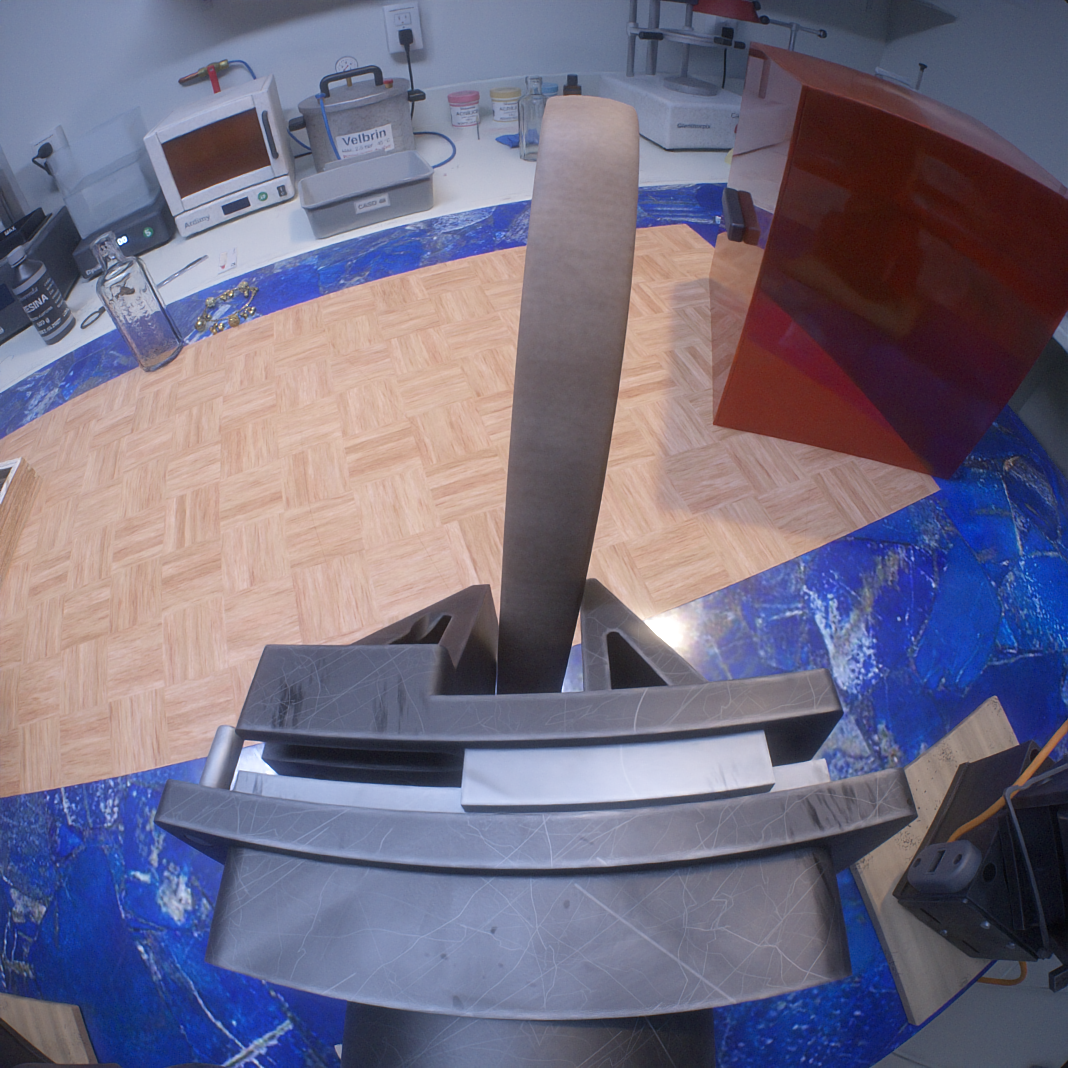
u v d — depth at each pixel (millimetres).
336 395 436
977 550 337
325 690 75
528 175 774
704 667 306
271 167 712
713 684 69
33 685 296
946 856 181
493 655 123
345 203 646
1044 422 1058
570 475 96
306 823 59
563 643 120
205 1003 194
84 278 715
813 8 875
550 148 80
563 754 67
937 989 170
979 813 193
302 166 895
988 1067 274
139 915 220
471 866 54
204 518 374
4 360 631
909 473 378
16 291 521
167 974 201
